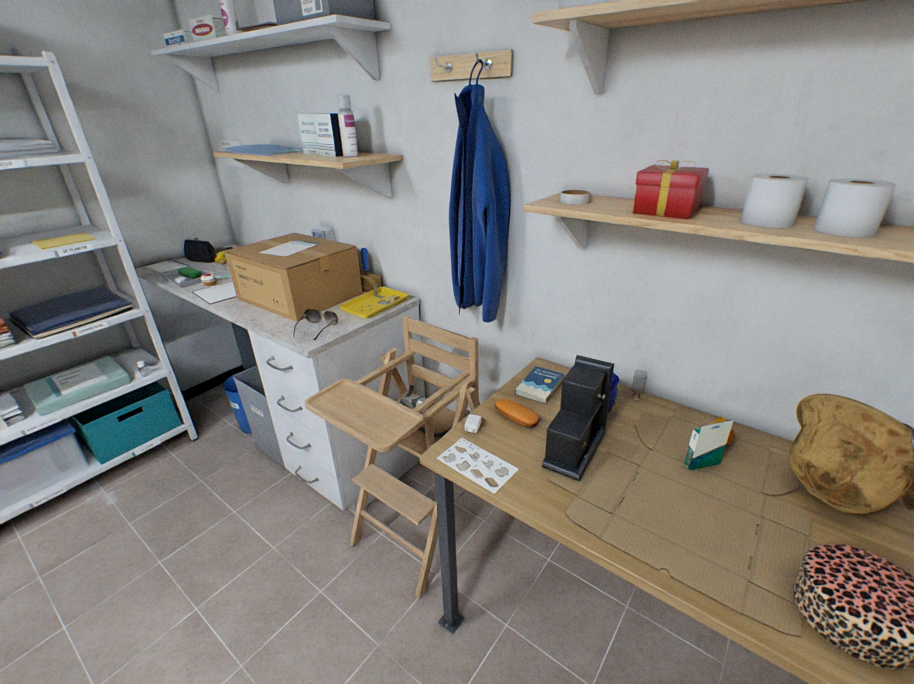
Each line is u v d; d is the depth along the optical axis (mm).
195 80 2450
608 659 1507
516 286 1666
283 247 1957
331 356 1688
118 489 2228
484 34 1379
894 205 973
